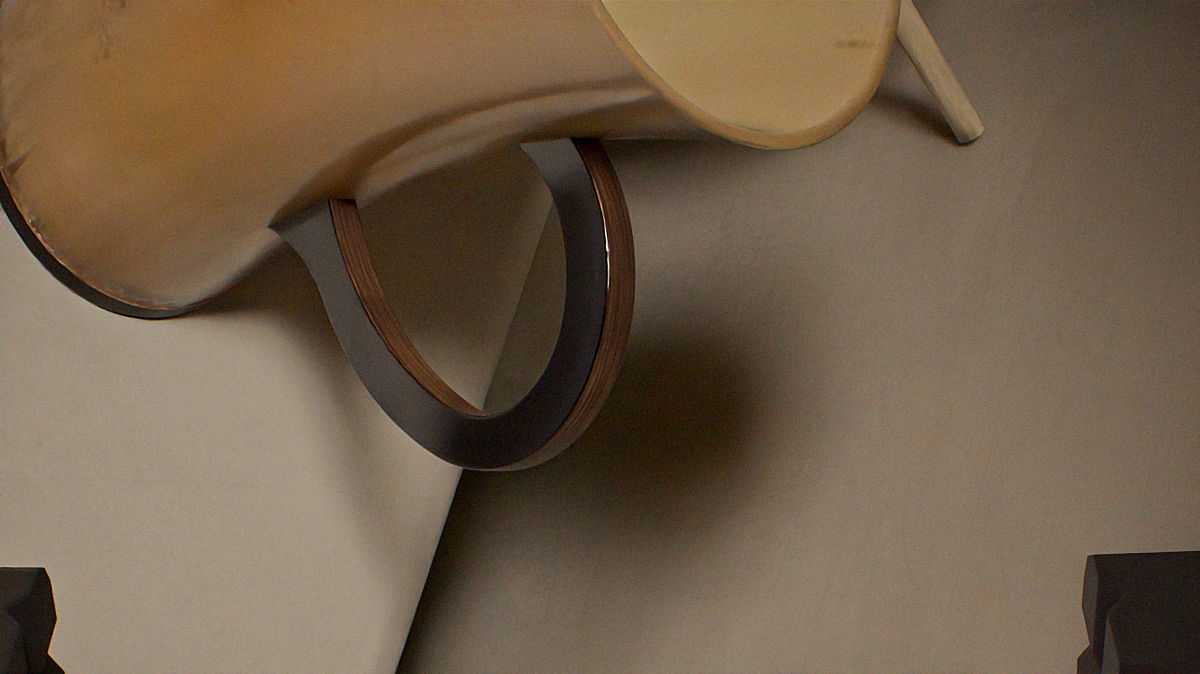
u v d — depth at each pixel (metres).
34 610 0.210
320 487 0.548
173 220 0.492
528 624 0.662
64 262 0.507
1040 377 0.586
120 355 0.519
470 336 0.579
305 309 0.550
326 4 0.438
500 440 0.456
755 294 0.664
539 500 0.682
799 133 0.427
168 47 0.463
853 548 0.599
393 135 0.456
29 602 0.209
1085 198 0.602
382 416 0.561
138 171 0.484
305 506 0.545
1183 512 0.541
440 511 0.571
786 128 0.429
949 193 0.634
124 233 0.497
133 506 0.518
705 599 0.624
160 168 0.481
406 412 0.471
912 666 0.571
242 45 0.453
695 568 0.631
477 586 0.683
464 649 0.674
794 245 0.663
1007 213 0.617
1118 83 0.613
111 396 0.517
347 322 0.480
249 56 0.454
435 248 0.575
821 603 0.598
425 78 0.437
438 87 0.438
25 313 0.506
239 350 0.538
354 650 0.549
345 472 0.553
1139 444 0.558
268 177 0.476
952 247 0.624
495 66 0.425
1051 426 0.577
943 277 0.621
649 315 0.688
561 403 0.446
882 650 0.579
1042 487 0.570
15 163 0.497
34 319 0.507
